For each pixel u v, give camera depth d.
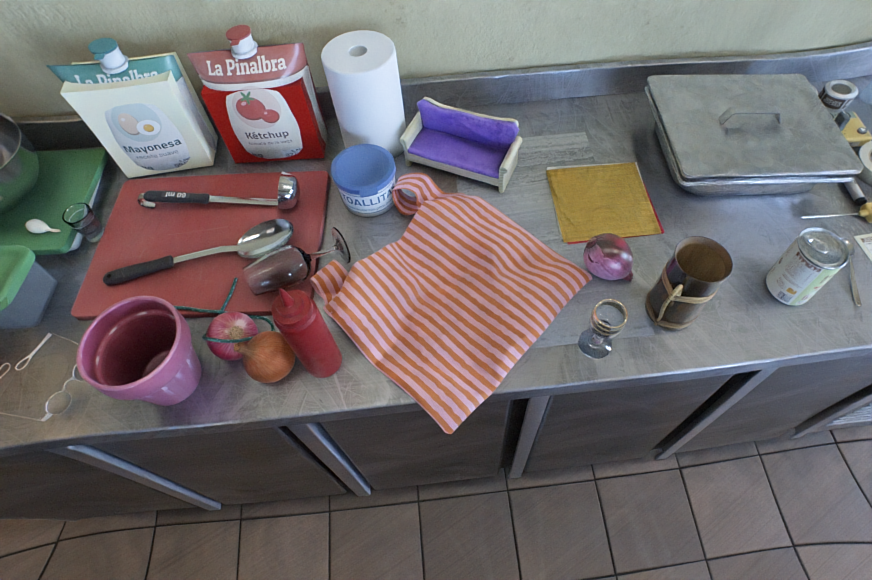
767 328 0.801
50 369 0.786
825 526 1.413
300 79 0.877
